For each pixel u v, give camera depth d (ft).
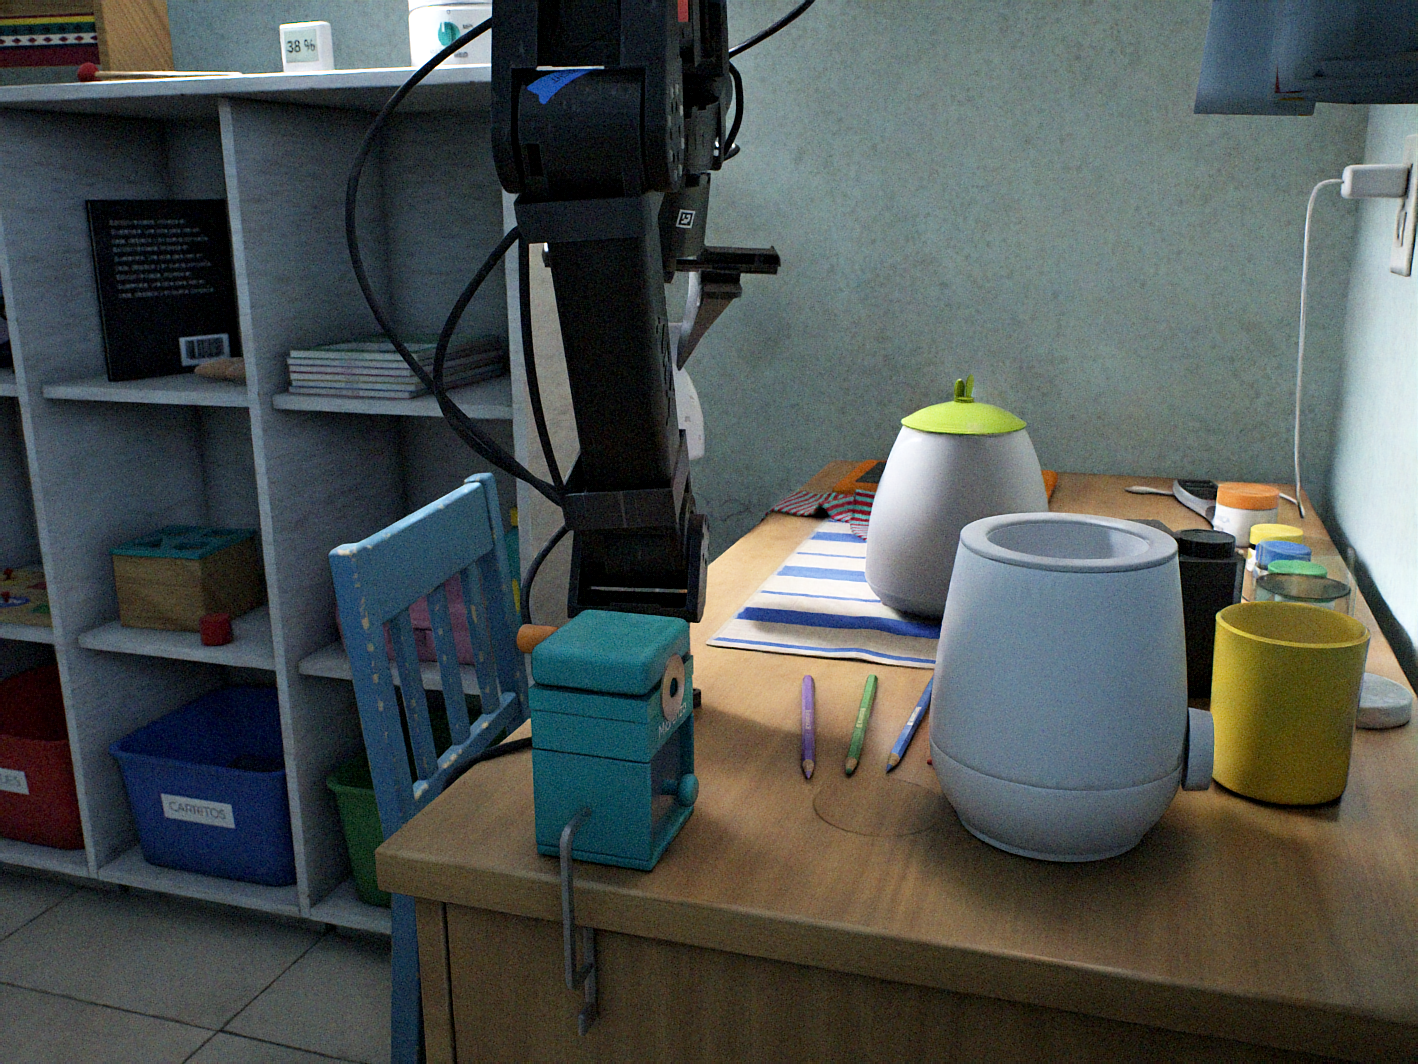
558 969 2.076
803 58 4.861
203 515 6.146
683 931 1.936
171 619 5.475
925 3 4.680
